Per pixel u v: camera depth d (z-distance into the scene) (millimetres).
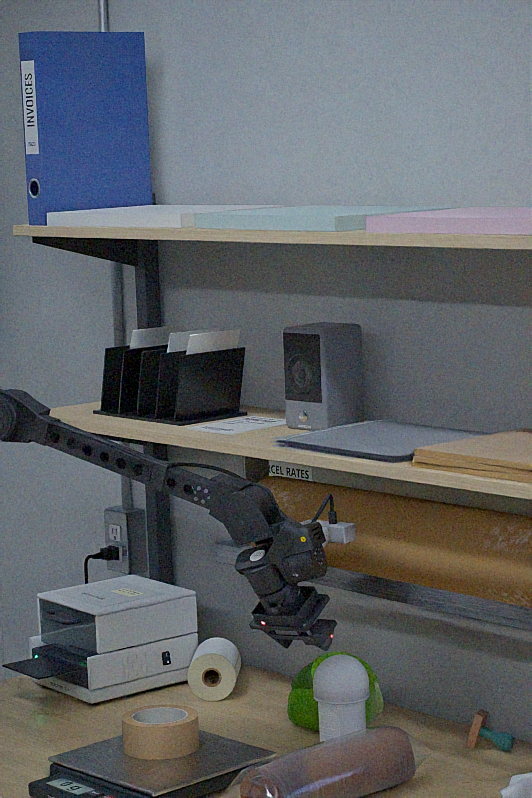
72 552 3862
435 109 2988
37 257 3832
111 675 3262
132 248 3504
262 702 3240
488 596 2733
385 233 2687
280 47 3233
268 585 2774
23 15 3770
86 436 2831
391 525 2845
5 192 3888
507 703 3023
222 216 2964
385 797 2761
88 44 3335
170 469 2815
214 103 3376
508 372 2940
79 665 3258
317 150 3196
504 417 2957
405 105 3034
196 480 2799
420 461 2701
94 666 3240
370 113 3094
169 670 3334
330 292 3213
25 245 3858
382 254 3111
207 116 3394
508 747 2928
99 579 3804
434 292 3035
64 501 3862
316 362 3039
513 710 3015
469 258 2972
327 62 3153
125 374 3288
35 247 3833
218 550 3090
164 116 3483
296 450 2896
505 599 2707
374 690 3032
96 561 3804
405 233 2659
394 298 3103
